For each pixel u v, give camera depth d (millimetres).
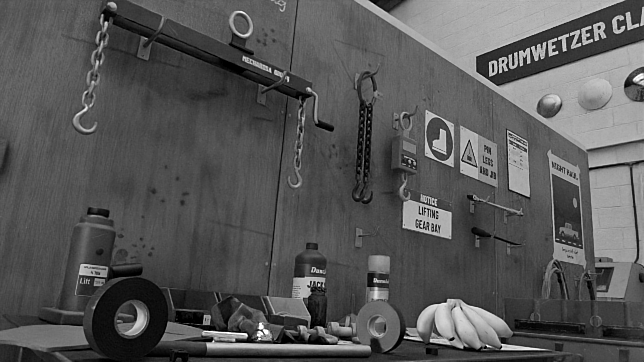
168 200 1094
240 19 1303
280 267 1274
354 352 636
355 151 1531
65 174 955
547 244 2361
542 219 2362
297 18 1446
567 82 4871
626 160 4264
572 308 1661
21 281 877
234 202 1209
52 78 963
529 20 5380
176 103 1142
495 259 2007
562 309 1684
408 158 1594
